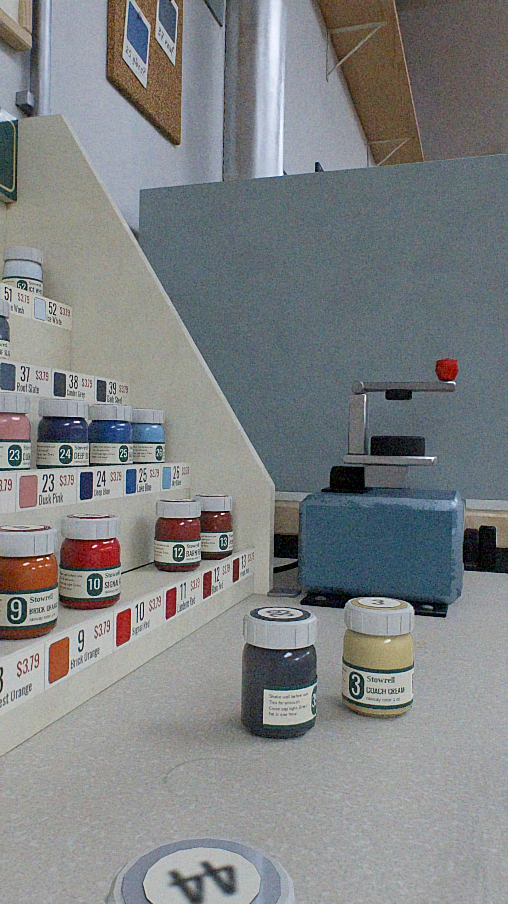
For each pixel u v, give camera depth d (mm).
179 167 1155
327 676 404
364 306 847
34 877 214
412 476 831
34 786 269
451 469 818
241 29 1164
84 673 354
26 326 609
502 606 591
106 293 665
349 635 352
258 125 1161
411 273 830
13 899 203
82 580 405
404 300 833
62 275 679
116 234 661
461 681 400
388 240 838
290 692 314
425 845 235
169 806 257
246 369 891
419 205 827
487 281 805
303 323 869
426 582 574
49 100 763
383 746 311
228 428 629
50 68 764
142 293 654
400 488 640
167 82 1078
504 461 801
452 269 816
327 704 360
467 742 317
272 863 134
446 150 4052
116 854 226
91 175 669
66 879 213
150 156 1054
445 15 2783
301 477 871
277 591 619
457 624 528
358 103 2658
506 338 799
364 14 2108
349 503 595
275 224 879
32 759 292
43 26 754
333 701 365
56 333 652
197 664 421
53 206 681
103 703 356
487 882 216
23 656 305
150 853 136
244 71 1162
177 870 131
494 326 803
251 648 322
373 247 843
